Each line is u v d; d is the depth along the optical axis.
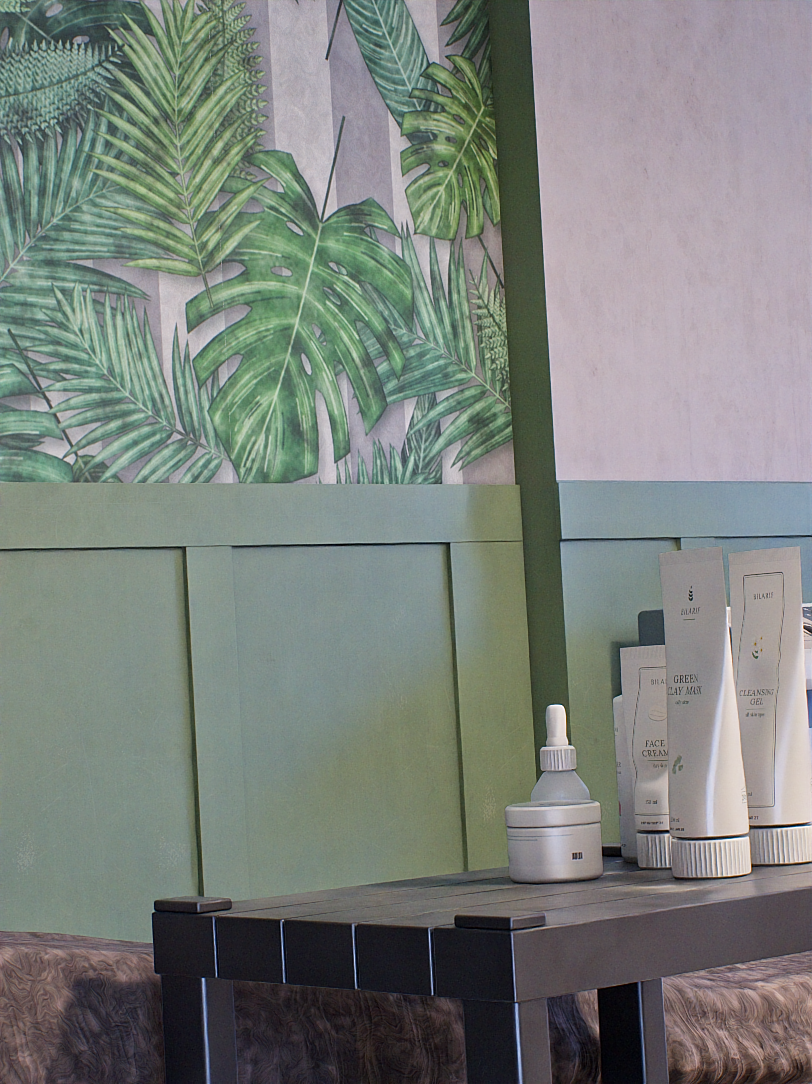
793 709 1.646
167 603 3.514
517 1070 1.346
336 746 3.691
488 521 3.901
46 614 3.385
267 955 1.487
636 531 3.986
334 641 3.702
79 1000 1.576
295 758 3.641
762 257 4.240
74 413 3.434
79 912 3.387
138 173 3.529
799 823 1.651
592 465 3.947
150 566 3.499
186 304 3.568
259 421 3.638
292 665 3.648
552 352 3.907
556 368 3.910
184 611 3.531
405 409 3.820
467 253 3.923
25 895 3.335
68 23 3.470
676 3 4.144
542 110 3.928
